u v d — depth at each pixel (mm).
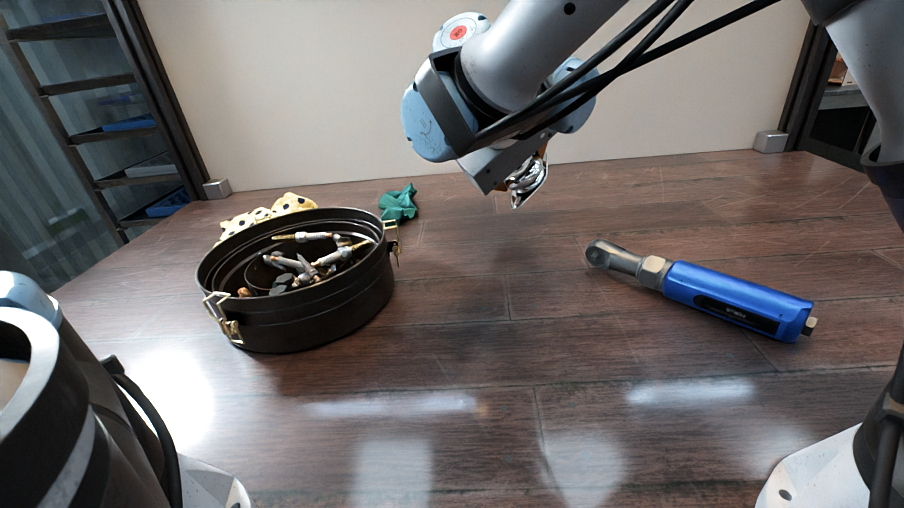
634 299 421
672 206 605
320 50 733
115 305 515
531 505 252
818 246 472
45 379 64
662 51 207
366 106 784
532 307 427
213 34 724
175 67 755
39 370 66
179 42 732
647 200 633
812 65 683
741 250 481
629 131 792
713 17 685
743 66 723
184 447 315
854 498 171
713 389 313
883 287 396
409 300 461
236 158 847
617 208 618
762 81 735
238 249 498
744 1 670
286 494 274
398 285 490
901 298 379
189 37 727
